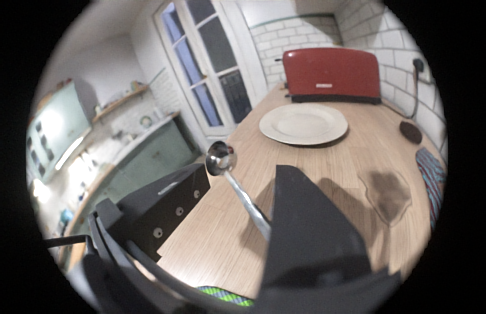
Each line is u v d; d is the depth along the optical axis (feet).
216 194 0.560
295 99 1.127
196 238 0.395
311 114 0.835
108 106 3.324
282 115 0.934
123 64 3.324
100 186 2.328
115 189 2.889
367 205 0.238
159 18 2.104
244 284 0.219
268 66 2.684
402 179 0.169
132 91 4.324
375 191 0.249
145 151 4.076
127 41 2.821
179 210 0.214
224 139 5.452
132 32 2.557
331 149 0.520
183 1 1.532
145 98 5.095
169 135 5.048
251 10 1.585
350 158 0.424
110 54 2.349
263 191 0.491
